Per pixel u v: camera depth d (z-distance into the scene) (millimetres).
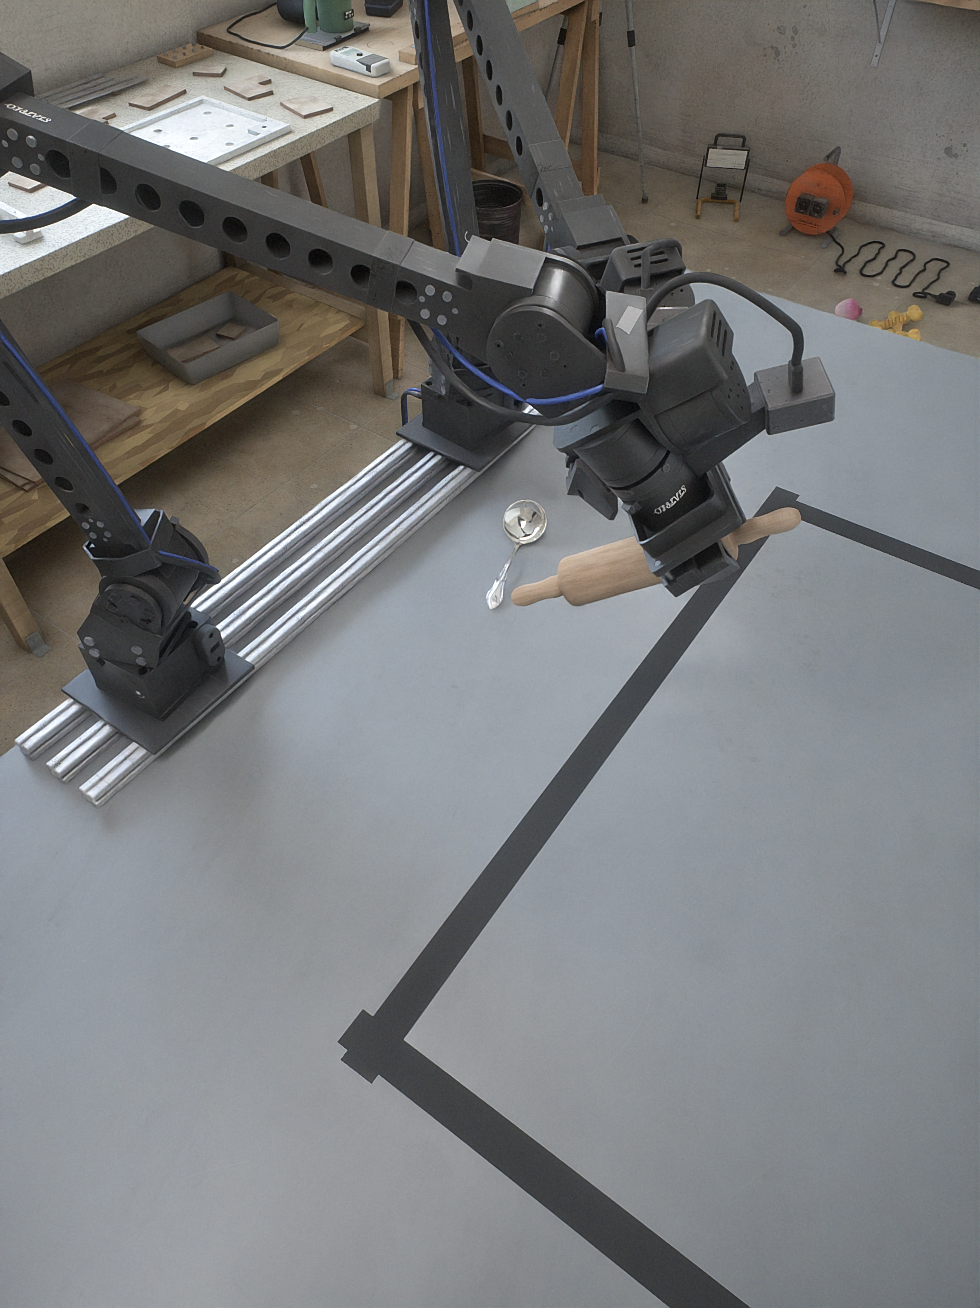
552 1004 787
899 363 1424
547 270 580
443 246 2746
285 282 2758
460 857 876
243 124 2091
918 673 1025
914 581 1119
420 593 1104
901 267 3274
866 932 830
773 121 3479
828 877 865
